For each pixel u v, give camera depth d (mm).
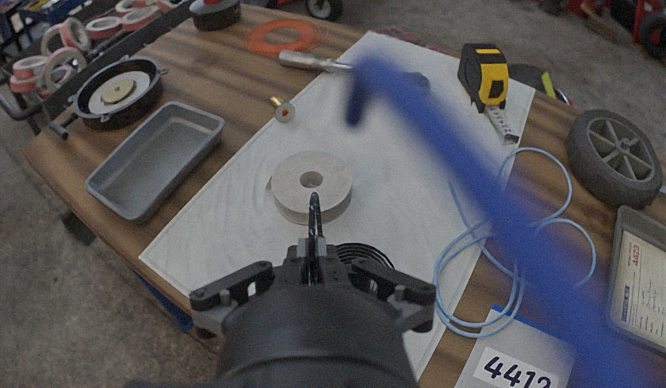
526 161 517
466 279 407
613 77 2183
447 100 602
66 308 1238
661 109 1981
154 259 431
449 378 339
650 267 383
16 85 666
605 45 2498
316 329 115
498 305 381
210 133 559
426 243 439
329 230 453
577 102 1968
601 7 2751
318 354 103
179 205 483
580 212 456
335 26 765
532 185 488
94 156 548
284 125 570
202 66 688
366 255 431
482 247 426
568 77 2135
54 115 691
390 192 486
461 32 2435
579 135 477
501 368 339
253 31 762
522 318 368
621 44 2555
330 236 448
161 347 1171
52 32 776
